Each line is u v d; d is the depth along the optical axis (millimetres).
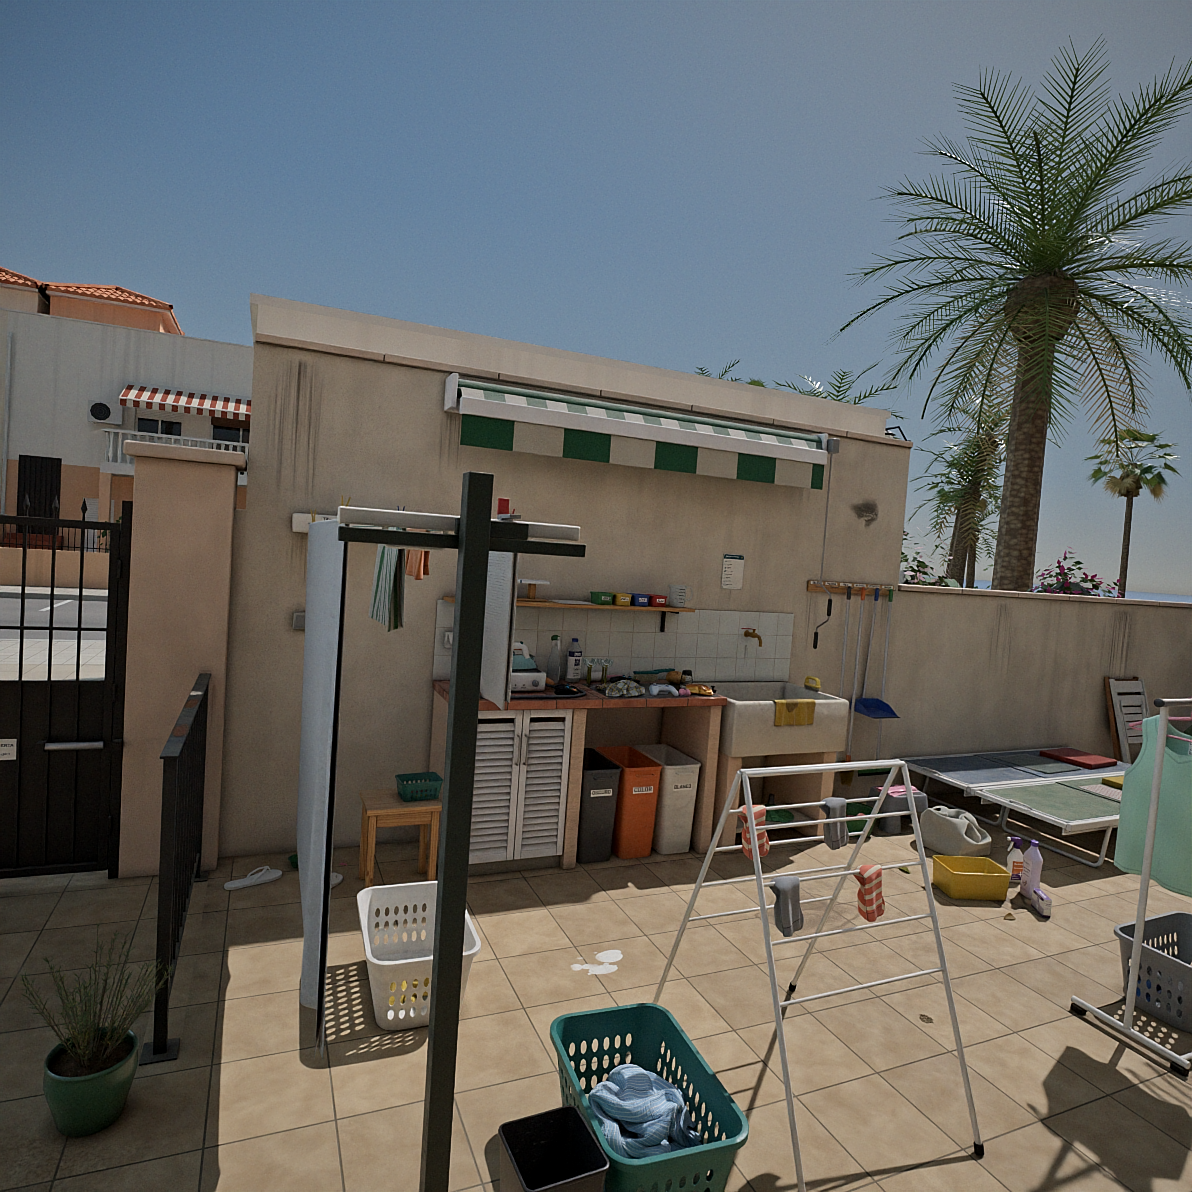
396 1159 1922
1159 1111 2285
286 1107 2069
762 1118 2158
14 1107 1987
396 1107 2101
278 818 3706
